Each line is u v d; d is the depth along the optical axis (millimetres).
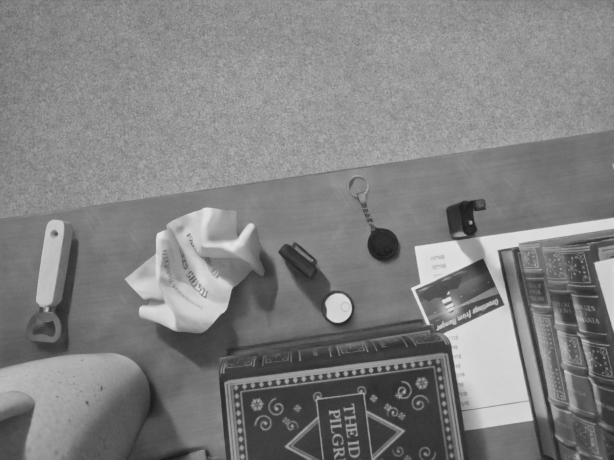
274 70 1337
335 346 411
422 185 494
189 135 1309
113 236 483
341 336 465
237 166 1299
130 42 1343
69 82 1325
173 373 466
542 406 451
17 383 275
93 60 1335
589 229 489
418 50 1350
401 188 494
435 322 474
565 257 365
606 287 338
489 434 462
